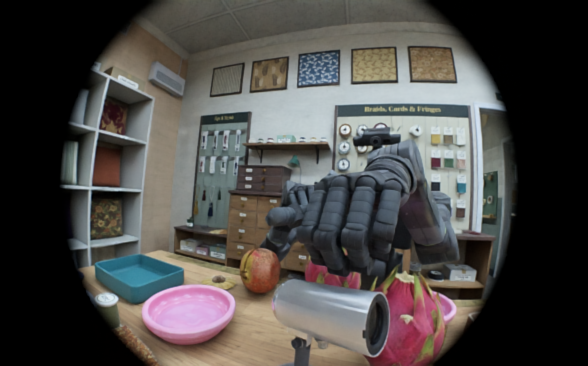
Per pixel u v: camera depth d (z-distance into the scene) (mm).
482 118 2962
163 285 318
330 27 2097
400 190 149
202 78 2654
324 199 174
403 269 1434
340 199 156
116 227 1672
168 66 2433
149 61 2153
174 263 466
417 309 154
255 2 1821
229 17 2023
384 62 1956
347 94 2069
